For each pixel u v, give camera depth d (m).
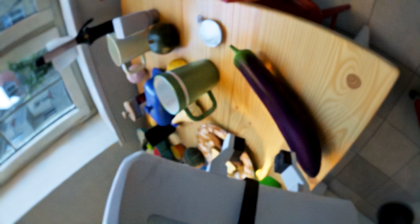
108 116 0.669
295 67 0.230
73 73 0.664
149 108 0.497
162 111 0.499
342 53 0.173
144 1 0.363
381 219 0.867
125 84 0.684
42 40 0.465
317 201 0.127
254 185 0.124
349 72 0.179
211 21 0.269
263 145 0.367
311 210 0.121
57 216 0.656
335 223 0.117
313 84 0.225
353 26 0.613
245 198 0.113
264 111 0.317
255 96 0.312
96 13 0.430
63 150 0.728
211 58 0.332
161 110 0.494
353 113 0.201
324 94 0.220
